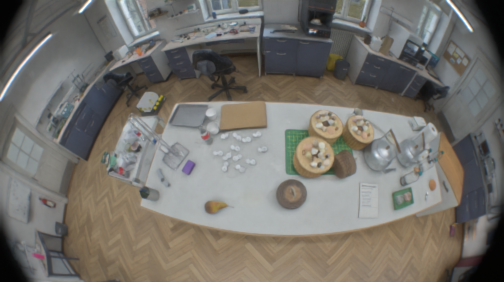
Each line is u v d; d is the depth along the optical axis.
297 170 0.766
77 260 0.820
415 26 1.112
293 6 1.800
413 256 0.697
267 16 2.042
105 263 0.992
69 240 1.005
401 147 0.684
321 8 1.366
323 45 1.820
